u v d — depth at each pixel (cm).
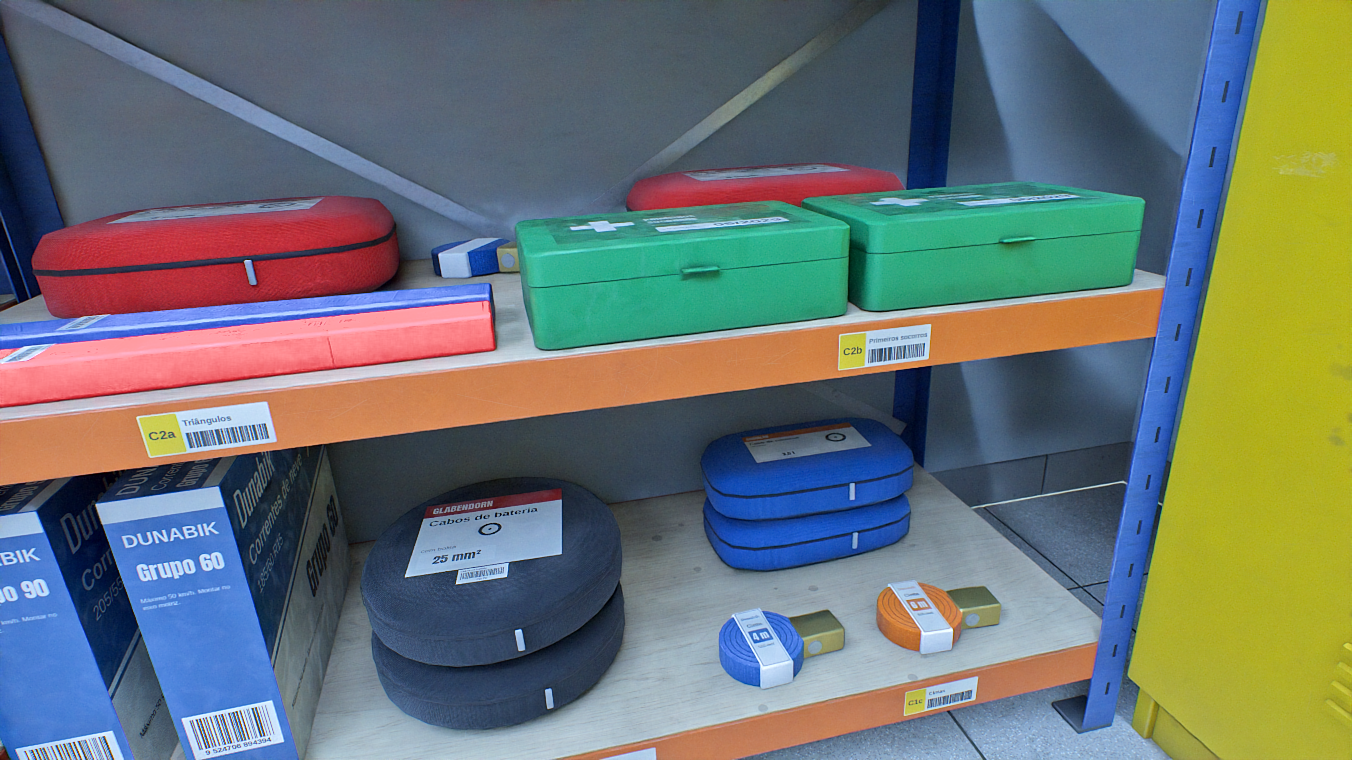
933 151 103.8
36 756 62.2
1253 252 60.8
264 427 52.2
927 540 98.1
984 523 101.2
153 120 83.0
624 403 57.7
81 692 61.2
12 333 56.7
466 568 71.0
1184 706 73.1
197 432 51.3
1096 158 110.9
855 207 66.8
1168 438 71.2
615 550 75.8
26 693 60.2
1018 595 86.9
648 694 75.1
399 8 84.7
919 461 117.9
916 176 104.6
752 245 57.5
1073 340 65.3
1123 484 132.8
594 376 56.4
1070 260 64.1
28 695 60.3
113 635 63.5
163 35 80.7
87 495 62.2
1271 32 57.4
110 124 82.3
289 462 76.8
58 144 81.8
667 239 56.2
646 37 91.6
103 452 50.4
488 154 91.9
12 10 77.1
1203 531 68.6
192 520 58.6
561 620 69.1
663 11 91.0
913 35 98.8
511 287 76.6
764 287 58.8
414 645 67.6
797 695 74.1
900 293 61.8
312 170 88.2
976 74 102.5
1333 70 53.5
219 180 86.4
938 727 84.7
